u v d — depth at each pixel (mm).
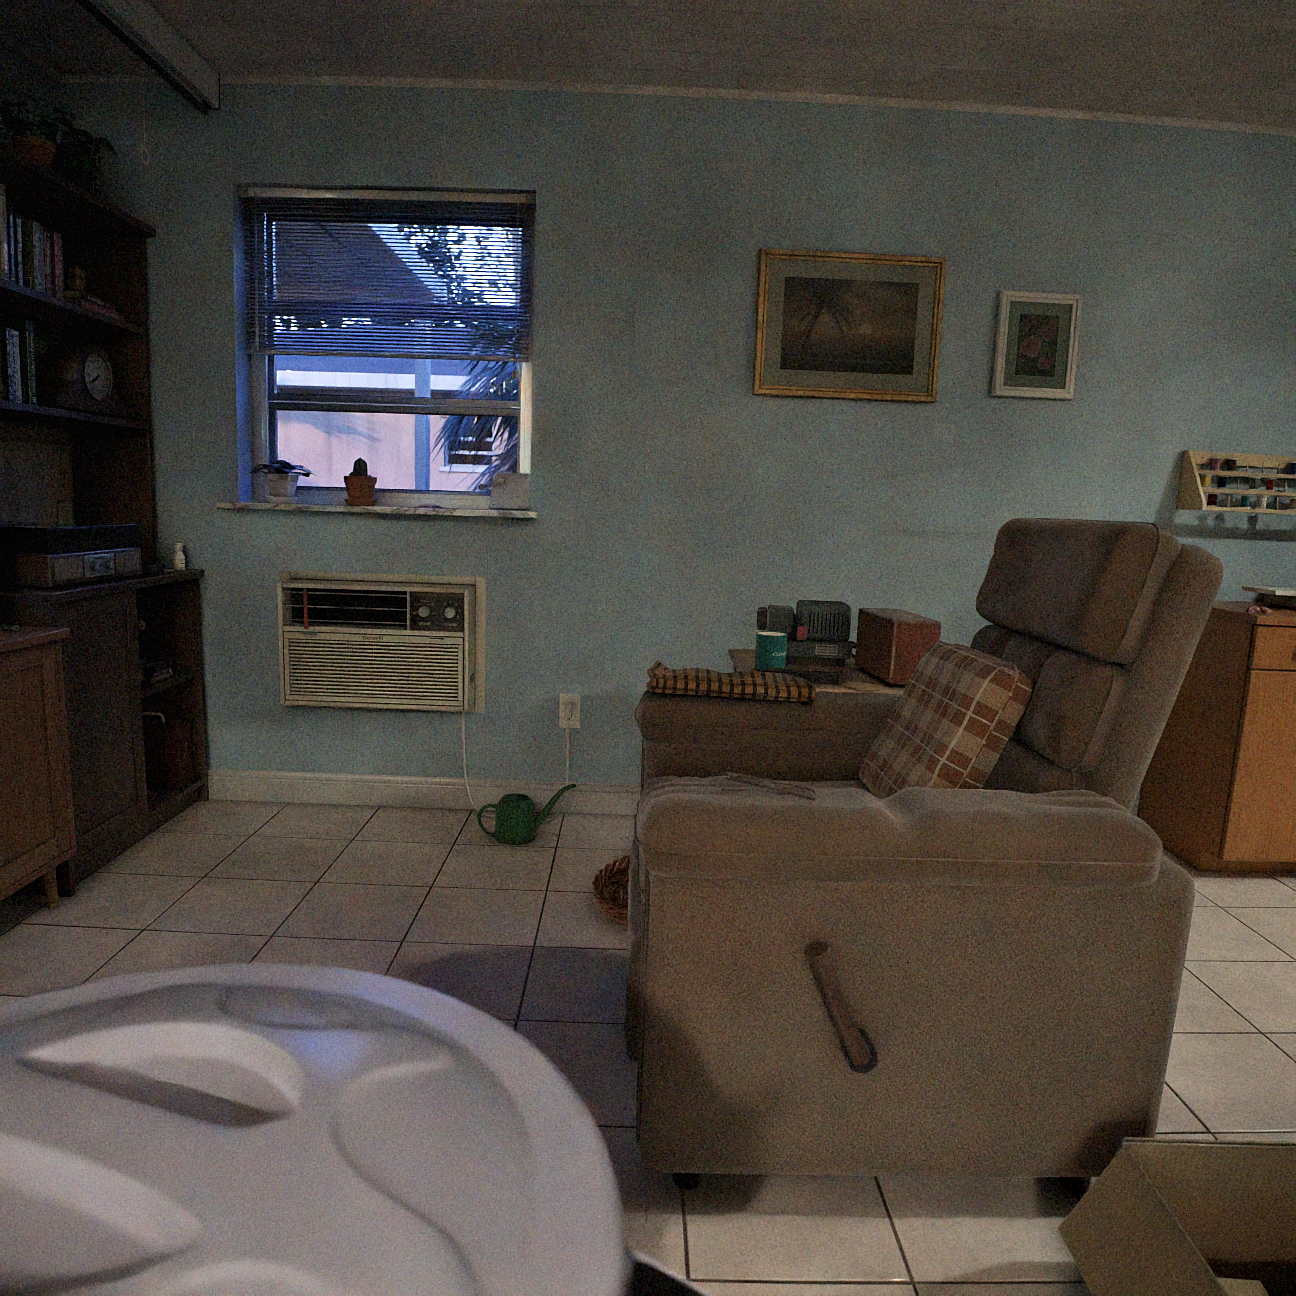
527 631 2952
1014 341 2797
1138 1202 1071
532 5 2240
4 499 2507
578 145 2711
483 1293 400
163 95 2677
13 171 2156
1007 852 1205
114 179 2715
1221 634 2631
